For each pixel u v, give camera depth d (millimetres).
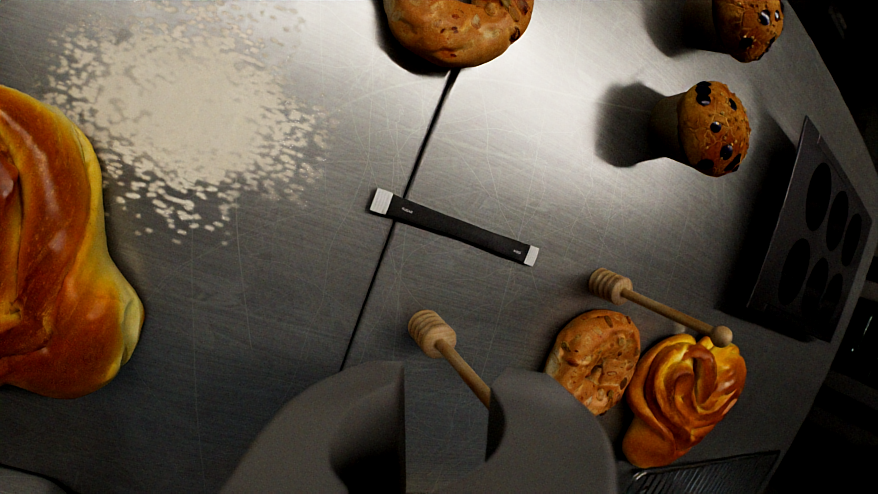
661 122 269
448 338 232
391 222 231
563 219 273
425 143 228
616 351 293
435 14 184
